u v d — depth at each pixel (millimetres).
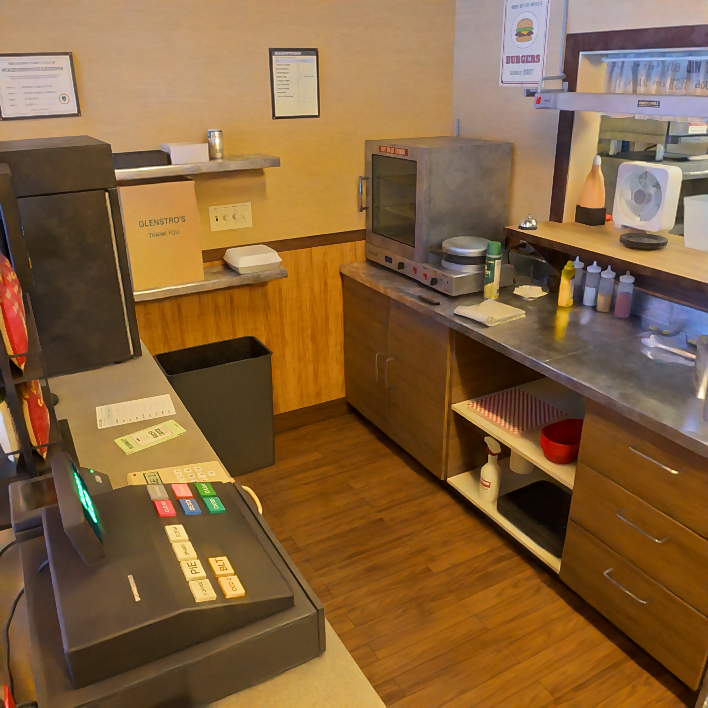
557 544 2419
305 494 3008
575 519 2179
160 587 934
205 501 1174
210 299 3074
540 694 1986
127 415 1817
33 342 1444
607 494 2024
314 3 2817
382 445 3407
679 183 2506
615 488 1988
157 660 901
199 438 1696
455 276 2742
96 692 850
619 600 2066
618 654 2120
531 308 2661
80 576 954
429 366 2808
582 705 1944
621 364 2125
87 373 2090
